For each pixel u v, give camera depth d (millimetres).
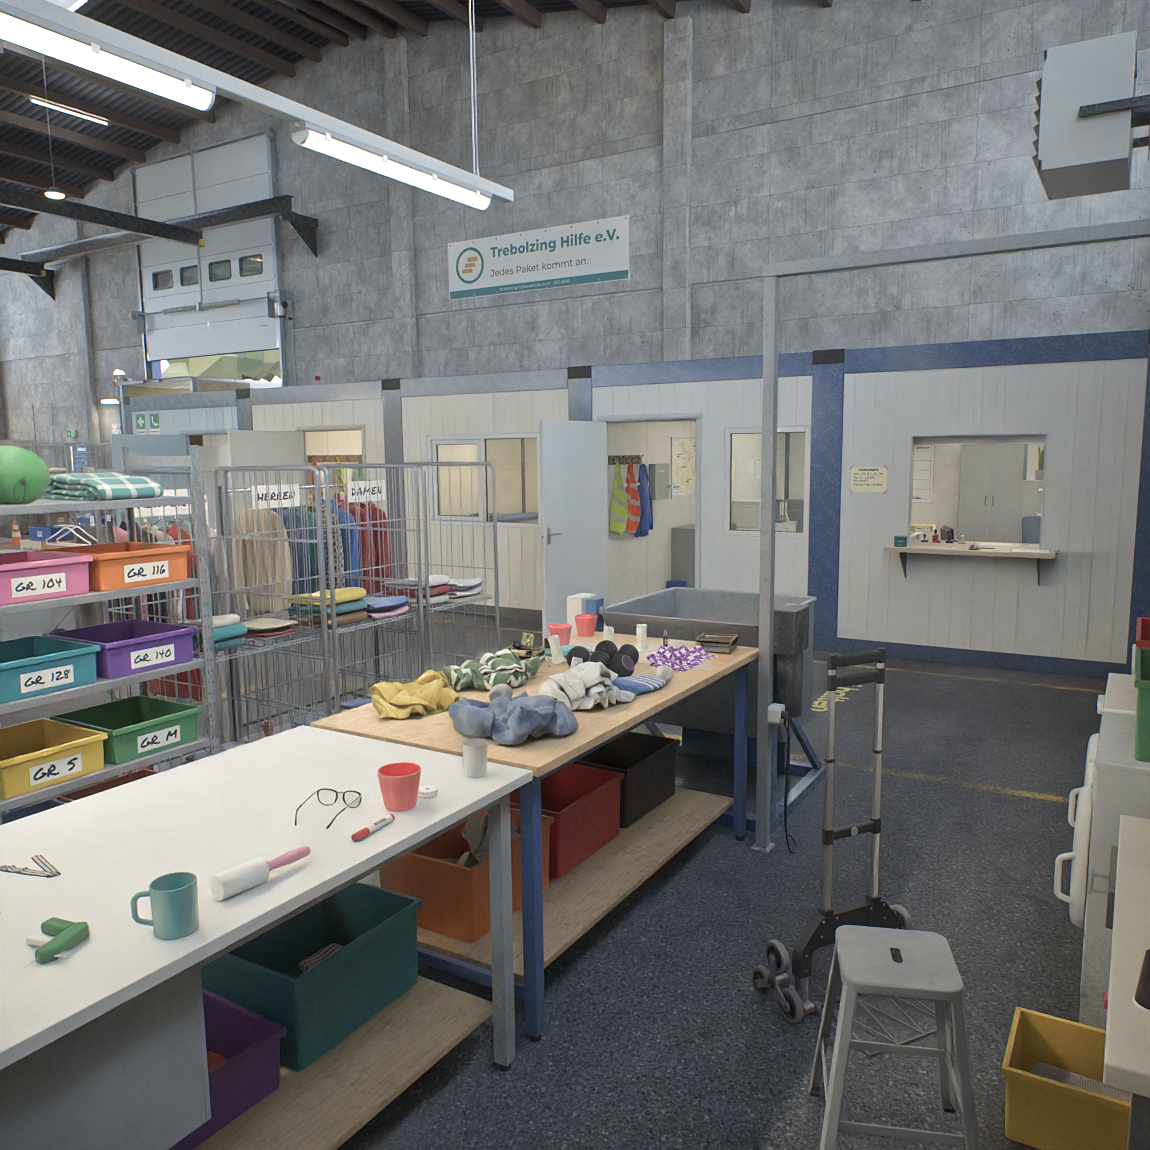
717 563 8609
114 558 3734
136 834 2164
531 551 9659
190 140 20453
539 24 15652
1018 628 7355
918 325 13216
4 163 20805
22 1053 1402
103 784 4223
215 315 20620
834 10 13277
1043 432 7095
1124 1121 2222
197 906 1723
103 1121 1611
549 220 16077
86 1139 1586
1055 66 4161
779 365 8070
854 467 7850
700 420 8503
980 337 12824
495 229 16666
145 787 2472
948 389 7404
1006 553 7058
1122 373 6780
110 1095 1619
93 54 3016
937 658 7691
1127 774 2646
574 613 4617
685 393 8565
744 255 14387
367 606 5152
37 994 1522
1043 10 11976
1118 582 6961
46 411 24557
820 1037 2497
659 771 4104
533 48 15828
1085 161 4147
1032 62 12109
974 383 7297
